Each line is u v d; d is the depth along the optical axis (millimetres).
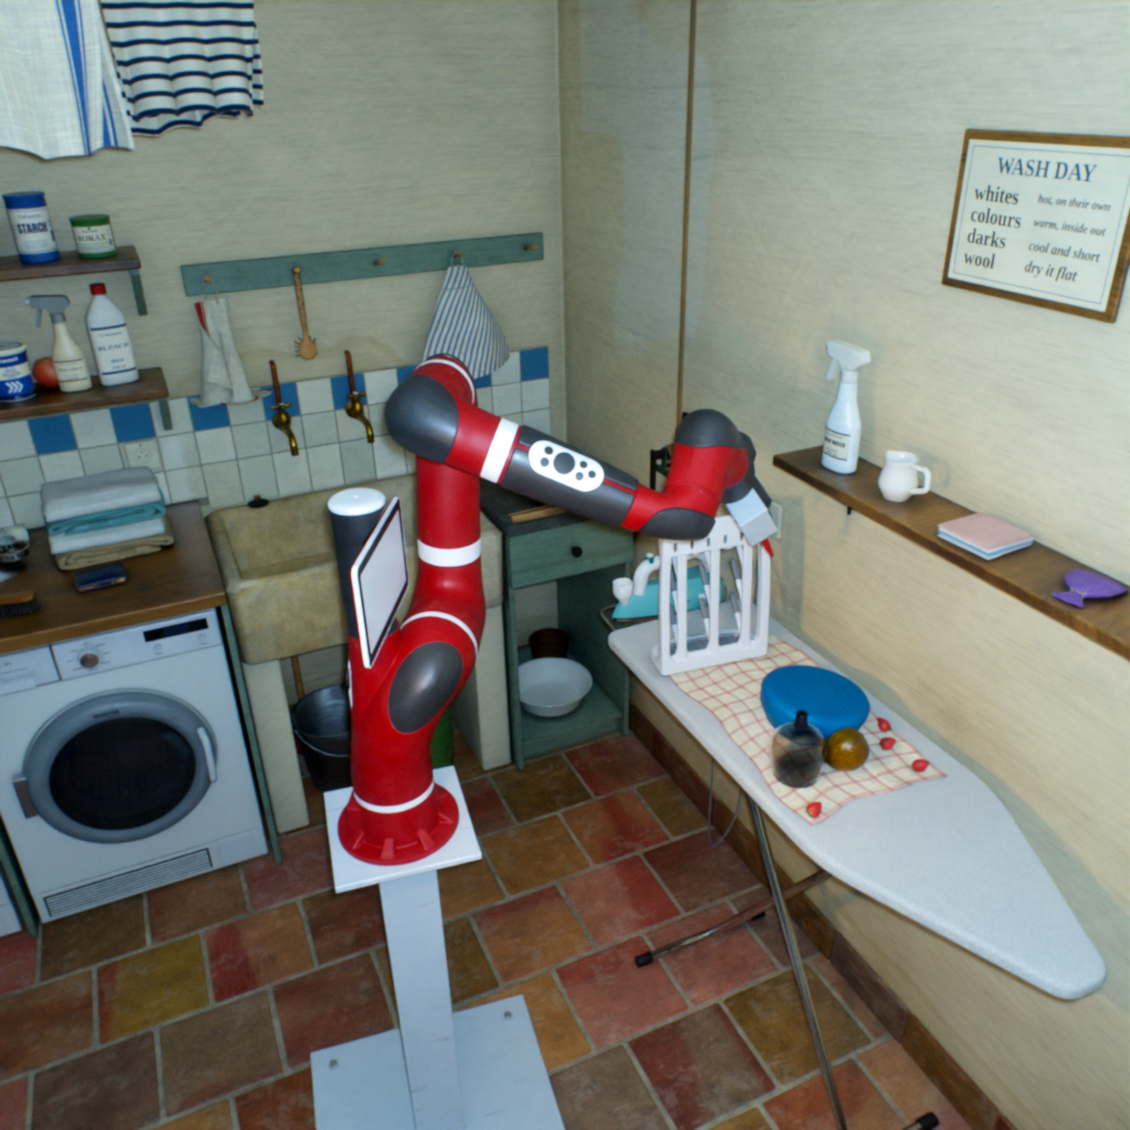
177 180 2470
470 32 2617
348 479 2992
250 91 1887
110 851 2538
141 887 2621
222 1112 2085
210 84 1847
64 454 2618
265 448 2842
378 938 2497
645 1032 2236
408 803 1560
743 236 2112
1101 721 1517
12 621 2205
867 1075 2128
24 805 2353
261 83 1932
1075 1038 1708
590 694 3280
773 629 2135
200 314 2544
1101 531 1446
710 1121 2043
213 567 2425
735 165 2084
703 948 2444
